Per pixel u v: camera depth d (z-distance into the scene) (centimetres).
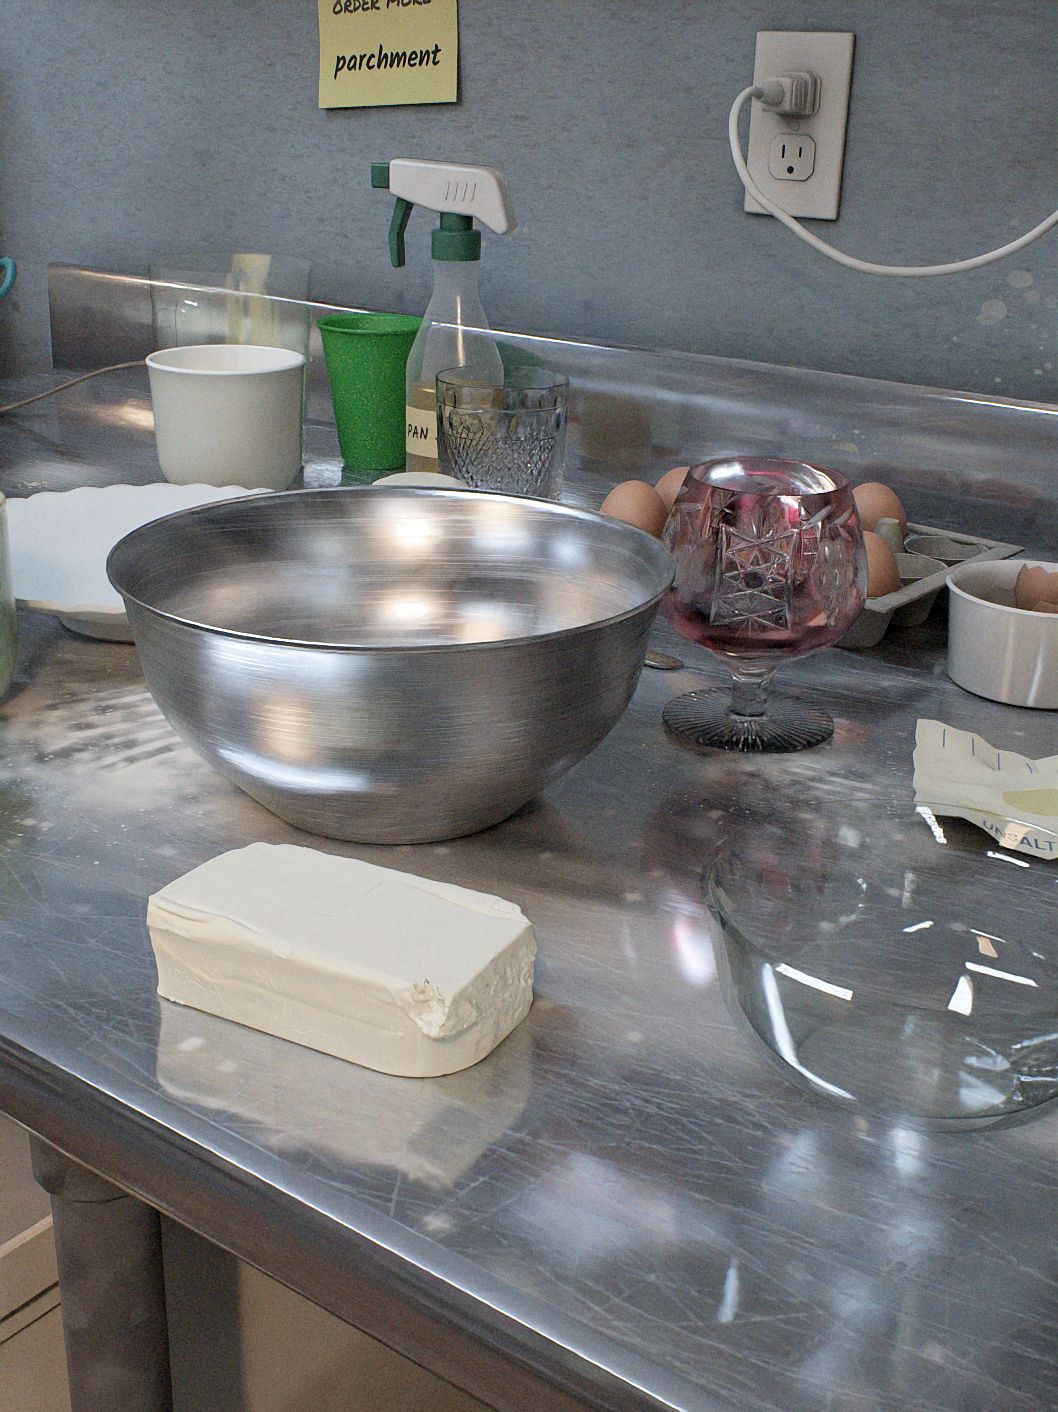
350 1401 97.7
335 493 75.3
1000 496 103.4
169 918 52.0
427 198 108.4
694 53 112.1
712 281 116.2
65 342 153.4
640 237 118.7
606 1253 42.8
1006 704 80.6
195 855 63.3
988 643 79.6
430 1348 42.9
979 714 79.3
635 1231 43.7
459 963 49.6
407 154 129.1
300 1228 44.9
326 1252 44.4
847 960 57.2
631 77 115.5
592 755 73.4
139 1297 64.2
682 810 68.2
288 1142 46.8
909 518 107.5
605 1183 45.5
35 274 160.2
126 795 68.2
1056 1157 47.1
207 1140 47.2
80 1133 50.3
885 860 64.4
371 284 135.1
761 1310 41.0
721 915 59.9
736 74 110.7
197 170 143.2
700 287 117.0
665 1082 50.1
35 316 162.0
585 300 123.1
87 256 154.9
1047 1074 51.0
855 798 69.8
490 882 61.9
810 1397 38.4
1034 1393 38.7
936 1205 45.0
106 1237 62.5
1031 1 98.2
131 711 76.8
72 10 146.7
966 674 81.4
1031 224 101.9
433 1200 44.6
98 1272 63.0
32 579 88.3
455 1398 108.2
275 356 107.7
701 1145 47.2
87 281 149.3
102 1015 52.7
